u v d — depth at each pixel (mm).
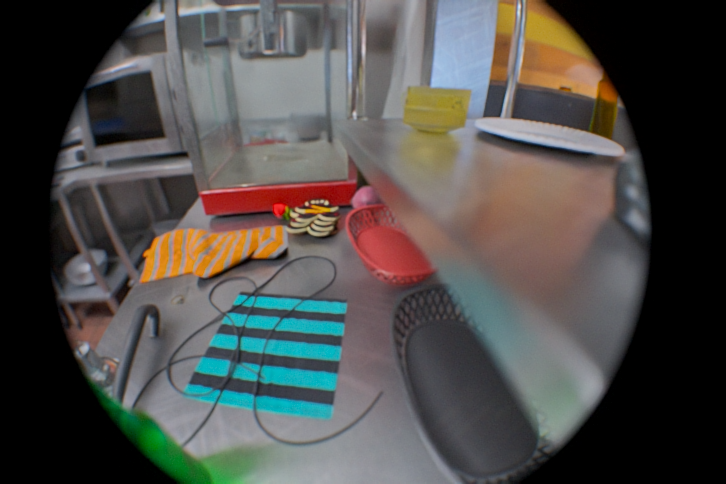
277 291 416
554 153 283
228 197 610
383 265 469
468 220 132
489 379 281
